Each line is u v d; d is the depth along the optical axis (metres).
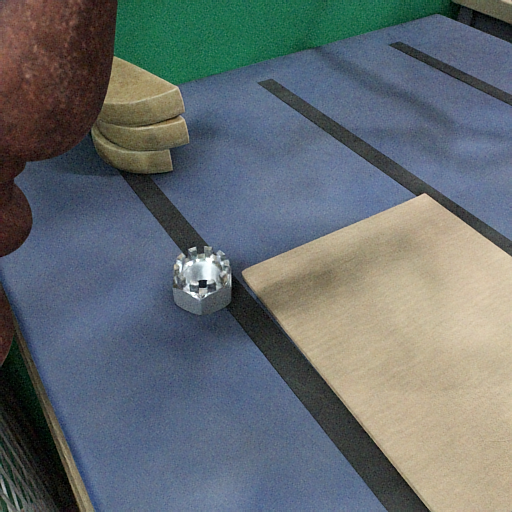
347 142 0.621
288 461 0.344
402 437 0.351
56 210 0.530
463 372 0.388
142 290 0.452
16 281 0.460
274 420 0.365
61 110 0.146
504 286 0.451
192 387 0.384
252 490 0.331
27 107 0.140
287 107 0.682
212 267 0.446
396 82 0.734
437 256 0.477
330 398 0.377
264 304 0.439
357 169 0.582
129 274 0.466
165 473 0.338
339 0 0.823
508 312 0.430
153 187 0.557
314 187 0.558
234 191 0.553
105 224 0.515
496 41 0.837
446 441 0.350
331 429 0.359
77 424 0.363
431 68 0.766
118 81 0.551
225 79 0.740
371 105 0.687
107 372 0.393
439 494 0.324
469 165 0.588
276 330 0.420
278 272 0.462
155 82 0.539
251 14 0.755
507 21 0.873
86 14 0.136
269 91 0.713
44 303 0.441
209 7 0.714
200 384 0.386
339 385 0.380
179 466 0.342
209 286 0.413
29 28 0.132
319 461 0.344
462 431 0.355
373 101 0.694
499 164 0.590
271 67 0.768
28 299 0.445
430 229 0.504
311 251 0.481
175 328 0.423
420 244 0.488
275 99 0.698
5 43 0.132
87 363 0.399
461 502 0.321
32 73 0.136
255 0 0.745
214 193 0.551
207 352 0.406
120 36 0.672
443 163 0.591
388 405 0.369
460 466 0.338
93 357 0.402
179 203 0.538
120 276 0.464
